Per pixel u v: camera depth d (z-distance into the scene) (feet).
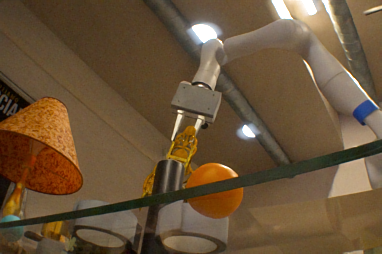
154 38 9.382
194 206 1.315
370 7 9.437
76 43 9.745
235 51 3.499
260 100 10.918
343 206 1.164
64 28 9.315
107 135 10.389
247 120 10.658
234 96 9.929
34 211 7.452
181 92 3.469
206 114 3.357
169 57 9.889
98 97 10.497
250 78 10.213
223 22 8.735
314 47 2.957
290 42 2.910
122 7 8.634
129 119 11.511
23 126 2.712
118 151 10.613
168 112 11.867
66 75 9.558
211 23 8.801
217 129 12.337
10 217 2.176
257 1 8.111
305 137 12.177
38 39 8.921
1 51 7.726
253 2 8.149
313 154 12.963
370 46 10.624
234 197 1.286
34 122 2.832
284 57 9.421
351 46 9.227
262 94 10.693
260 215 1.281
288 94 10.561
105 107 10.653
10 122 2.746
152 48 9.677
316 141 12.296
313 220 1.276
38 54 8.811
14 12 8.315
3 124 2.714
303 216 1.253
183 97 3.438
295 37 2.880
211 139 12.851
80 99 9.685
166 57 9.900
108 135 10.427
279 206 1.201
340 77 2.636
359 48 9.307
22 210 3.670
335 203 1.149
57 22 9.150
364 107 2.485
